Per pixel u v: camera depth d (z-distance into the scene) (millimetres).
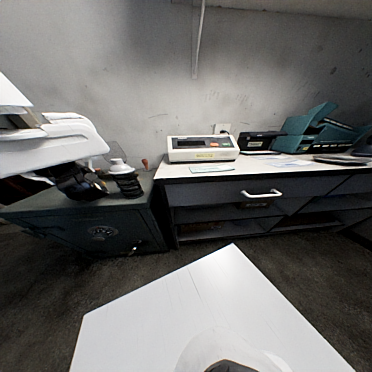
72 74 410
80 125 185
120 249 588
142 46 382
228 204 656
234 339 142
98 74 417
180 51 399
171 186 300
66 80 419
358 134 512
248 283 210
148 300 190
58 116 168
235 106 534
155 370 133
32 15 323
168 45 386
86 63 395
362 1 336
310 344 148
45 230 376
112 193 399
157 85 454
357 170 328
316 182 353
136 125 547
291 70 465
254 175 298
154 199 446
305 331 158
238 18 363
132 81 439
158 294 197
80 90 441
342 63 466
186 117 545
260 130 628
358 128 514
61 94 444
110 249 574
